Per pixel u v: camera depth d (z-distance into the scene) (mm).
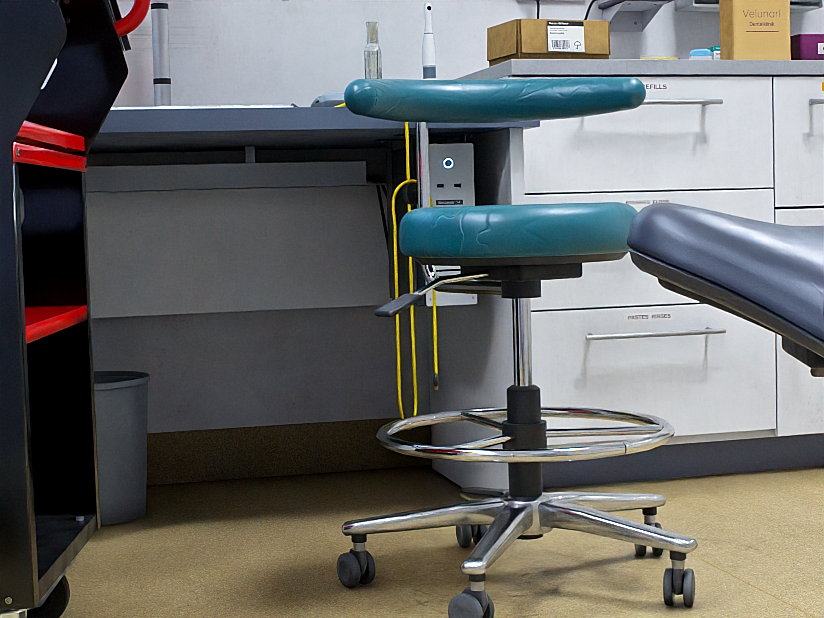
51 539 1887
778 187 2942
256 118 2383
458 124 2469
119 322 3050
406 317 3205
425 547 2439
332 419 3177
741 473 3022
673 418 2914
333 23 3125
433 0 3178
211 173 2888
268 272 3016
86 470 2066
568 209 1984
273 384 3140
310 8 3111
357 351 3182
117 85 2031
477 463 2804
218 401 3112
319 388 3166
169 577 2280
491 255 1982
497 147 2592
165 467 3088
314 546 2469
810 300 910
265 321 3127
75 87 2029
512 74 2781
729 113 2905
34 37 1595
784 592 2088
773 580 2156
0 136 1601
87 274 2031
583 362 2859
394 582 2213
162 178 2864
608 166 2847
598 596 2099
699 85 2885
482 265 2013
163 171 2864
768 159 2933
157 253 2956
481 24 3208
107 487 2671
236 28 3074
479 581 1927
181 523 2684
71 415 2060
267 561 2370
